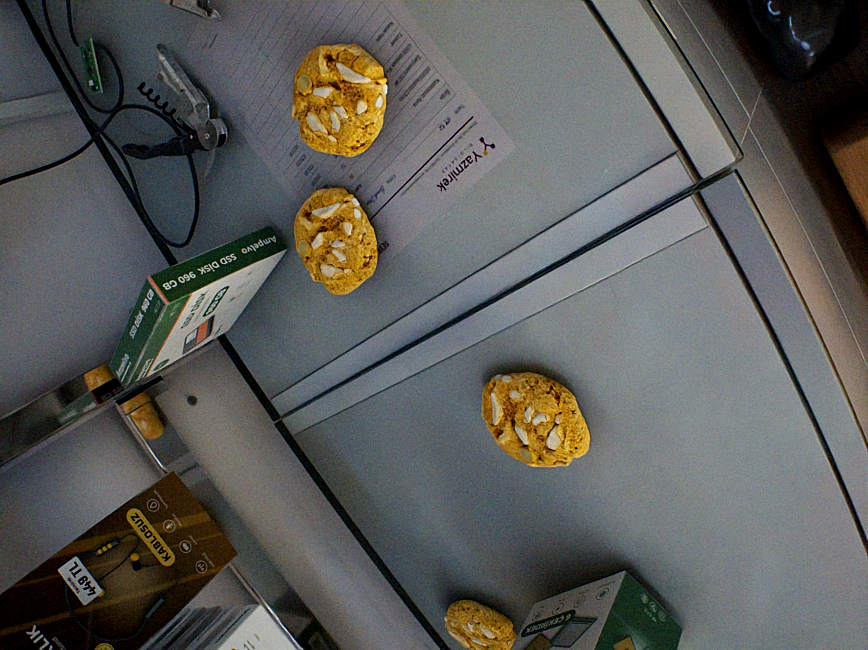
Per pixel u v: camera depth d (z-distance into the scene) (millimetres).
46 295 417
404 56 296
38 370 395
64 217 448
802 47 677
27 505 357
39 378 393
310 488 526
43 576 259
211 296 351
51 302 418
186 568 318
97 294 448
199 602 417
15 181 425
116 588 283
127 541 301
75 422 378
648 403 313
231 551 344
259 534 474
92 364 426
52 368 403
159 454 419
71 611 260
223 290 358
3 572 330
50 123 463
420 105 304
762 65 977
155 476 431
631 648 321
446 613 471
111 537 295
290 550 488
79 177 469
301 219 352
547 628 367
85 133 486
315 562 501
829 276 426
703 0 658
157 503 325
